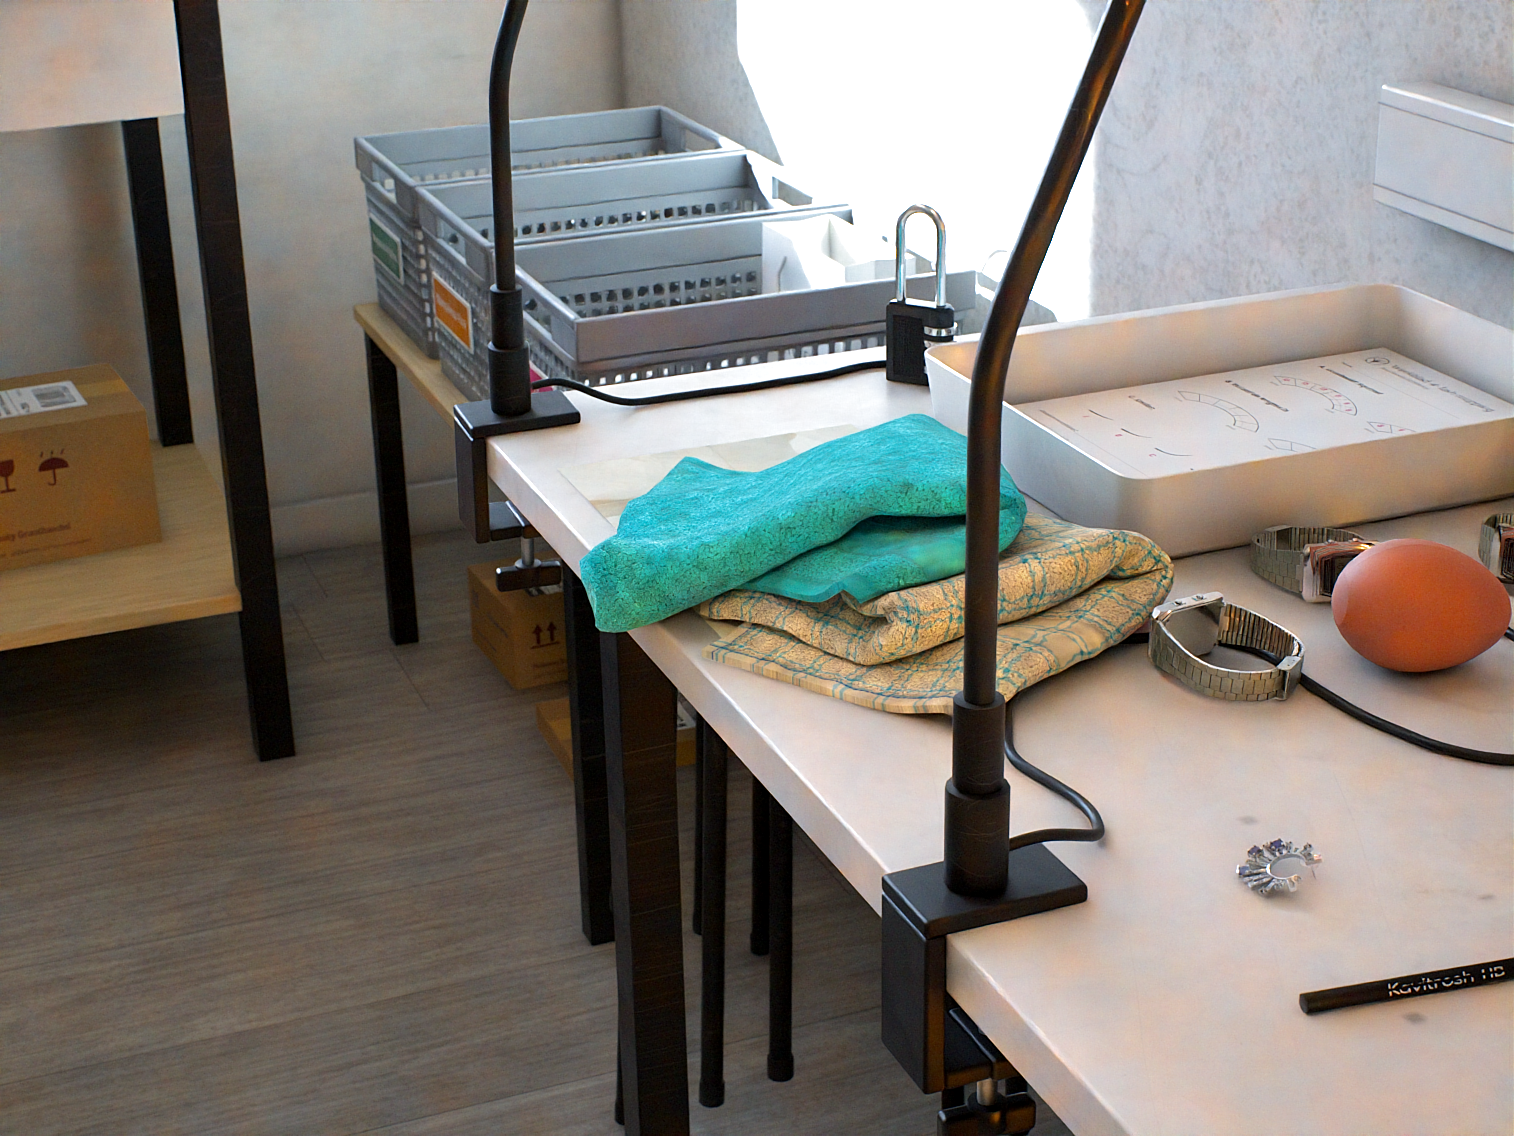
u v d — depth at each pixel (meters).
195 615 2.553
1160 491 1.155
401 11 3.010
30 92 2.290
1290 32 1.726
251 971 2.232
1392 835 0.921
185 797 2.560
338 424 3.172
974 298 2.150
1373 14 1.631
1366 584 1.033
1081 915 0.871
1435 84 1.572
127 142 2.862
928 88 2.300
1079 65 2.021
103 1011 2.173
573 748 2.204
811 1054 2.089
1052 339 1.381
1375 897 0.878
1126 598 1.080
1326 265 1.733
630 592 1.106
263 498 2.525
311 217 3.060
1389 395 1.370
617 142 2.838
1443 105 1.518
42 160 2.908
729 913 2.314
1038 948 0.851
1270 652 1.065
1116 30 0.765
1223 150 1.835
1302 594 1.131
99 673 2.860
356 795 2.557
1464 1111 0.754
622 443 1.362
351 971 2.229
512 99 3.106
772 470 1.198
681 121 2.775
